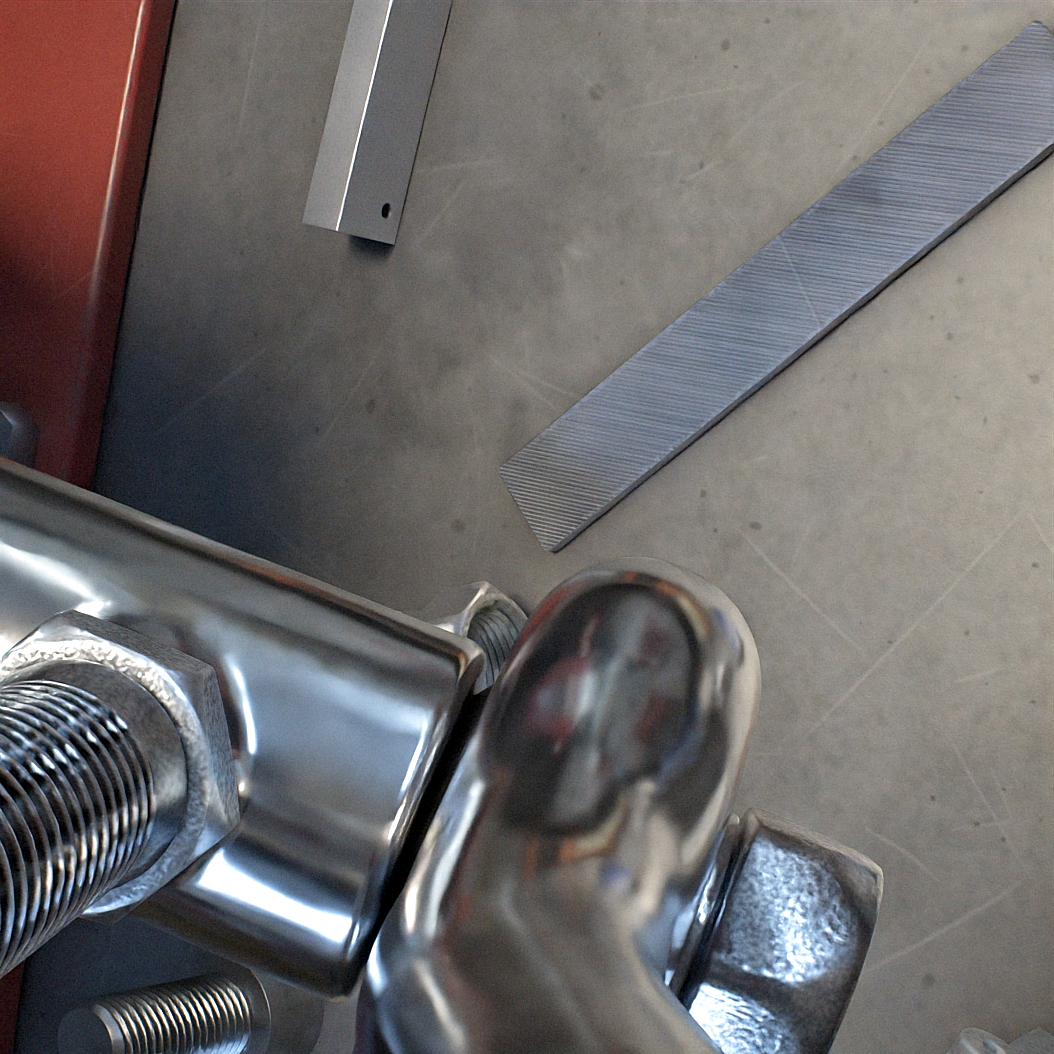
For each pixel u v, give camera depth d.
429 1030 0.086
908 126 0.419
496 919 0.093
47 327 0.530
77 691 0.107
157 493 0.524
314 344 0.500
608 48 0.460
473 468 0.475
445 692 0.124
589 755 0.111
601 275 0.459
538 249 0.468
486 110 0.477
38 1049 0.540
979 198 0.410
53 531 0.126
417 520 0.483
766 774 0.434
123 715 0.110
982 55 0.415
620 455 0.451
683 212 0.449
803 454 0.433
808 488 0.432
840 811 0.425
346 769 0.120
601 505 0.453
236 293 0.513
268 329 0.507
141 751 0.107
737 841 0.128
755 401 0.439
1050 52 0.403
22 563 0.124
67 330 0.526
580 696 0.115
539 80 0.470
